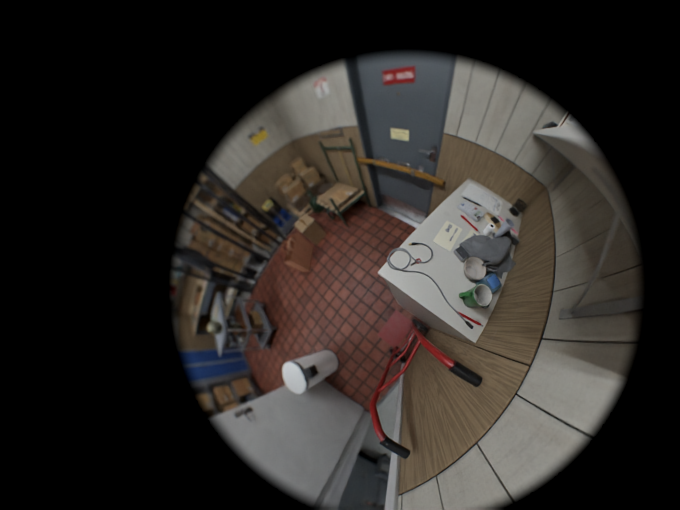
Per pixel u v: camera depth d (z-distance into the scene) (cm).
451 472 9.6
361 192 149.9
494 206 60.9
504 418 13.3
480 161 52.5
